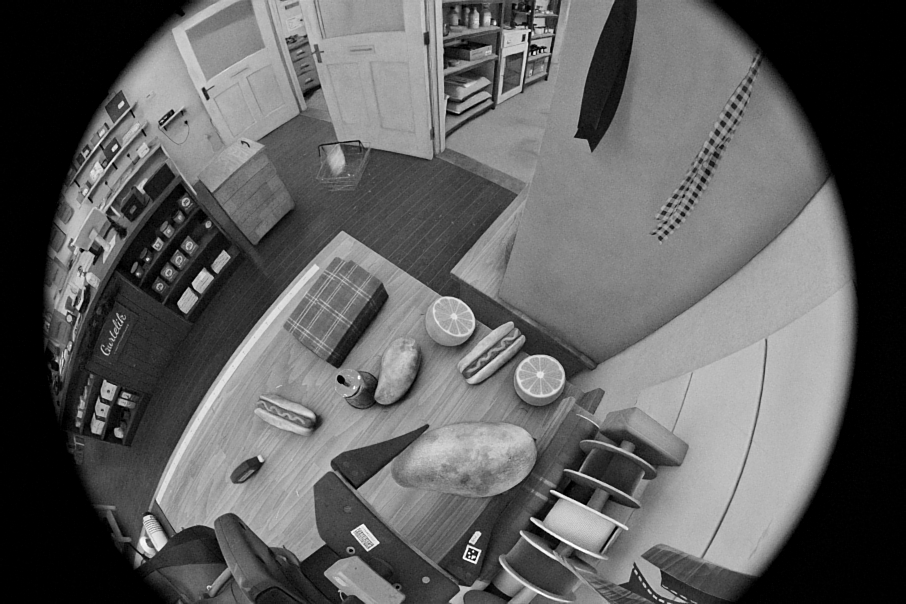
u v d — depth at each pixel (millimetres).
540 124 2432
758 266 189
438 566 165
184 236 1318
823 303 66
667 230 250
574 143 284
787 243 136
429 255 1775
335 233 1865
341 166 2169
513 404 563
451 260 1758
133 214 853
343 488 174
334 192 2036
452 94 2061
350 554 140
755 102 88
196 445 498
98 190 1038
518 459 219
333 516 155
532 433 538
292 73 2207
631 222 315
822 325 64
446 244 1807
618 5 92
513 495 252
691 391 215
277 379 581
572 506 172
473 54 1778
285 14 1907
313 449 523
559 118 268
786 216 131
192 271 1509
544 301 602
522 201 857
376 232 1856
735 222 196
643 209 288
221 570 114
